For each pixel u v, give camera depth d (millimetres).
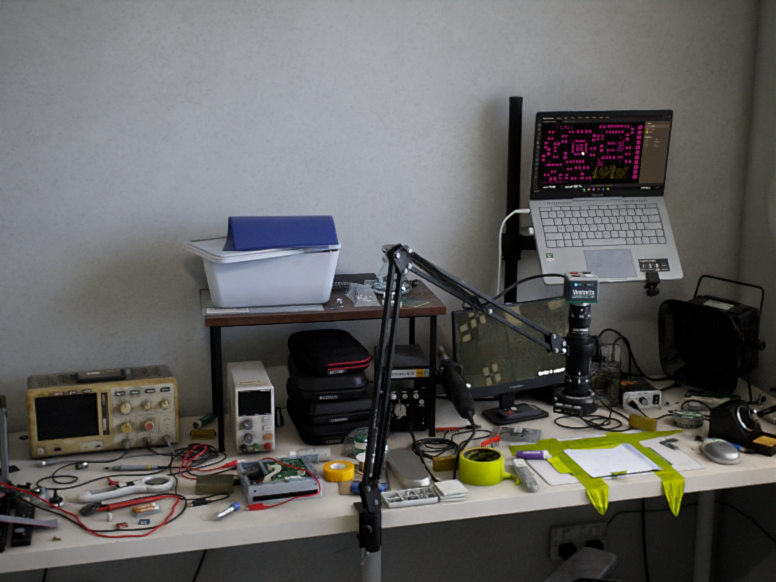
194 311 2726
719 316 2805
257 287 2520
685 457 2521
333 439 2580
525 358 2737
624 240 2746
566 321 2778
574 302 2469
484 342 2682
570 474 2429
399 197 2792
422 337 2890
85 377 2556
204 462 2491
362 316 2531
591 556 2259
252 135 2668
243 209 2701
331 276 2548
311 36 2651
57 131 2556
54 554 2113
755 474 2471
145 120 2599
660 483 2415
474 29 2746
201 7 2575
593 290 2464
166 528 2191
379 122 2738
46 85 2528
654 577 3233
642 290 3019
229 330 2758
